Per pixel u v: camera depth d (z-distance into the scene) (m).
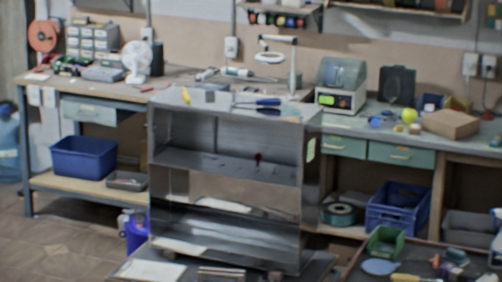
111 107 5.328
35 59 6.175
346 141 4.905
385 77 5.198
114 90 5.297
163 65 5.549
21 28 6.023
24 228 5.632
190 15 5.676
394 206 5.385
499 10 5.003
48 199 6.040
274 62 4.909
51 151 5.701
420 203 5.068
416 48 5.247
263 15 5.330
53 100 5.403
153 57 5.516
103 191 5.558
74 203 5.988
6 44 6.142
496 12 5.012
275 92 5.324
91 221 5.750
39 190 5.683
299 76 5.345
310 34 5.444
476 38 5.103
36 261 5.247
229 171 3.686
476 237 4.892
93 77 5.445
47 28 5.914
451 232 4.923
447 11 4.941
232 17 5.561
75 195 5.595
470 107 5.089
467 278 3.384
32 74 5.526
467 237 4.908
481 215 5.094
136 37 5.854
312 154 3.613
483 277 3.354
